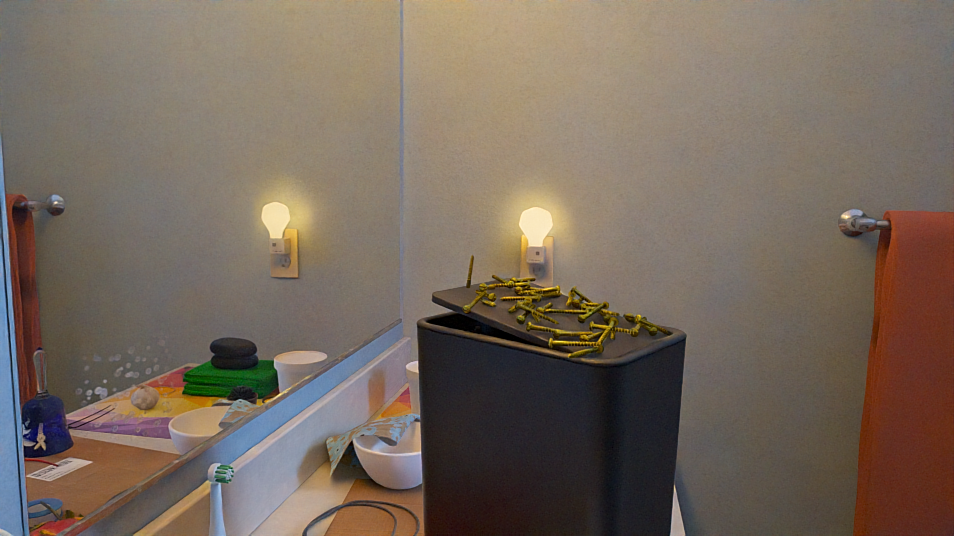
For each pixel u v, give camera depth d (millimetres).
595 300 1435
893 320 1223
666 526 583
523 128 1424
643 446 531
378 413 1311
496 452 562
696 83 1344
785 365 1372
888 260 1222
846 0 1273
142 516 678
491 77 1425
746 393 1394
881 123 1285
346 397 1156
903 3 1255
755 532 1423
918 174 1283
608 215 1409
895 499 1260
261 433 909
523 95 1416
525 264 1451
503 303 607
